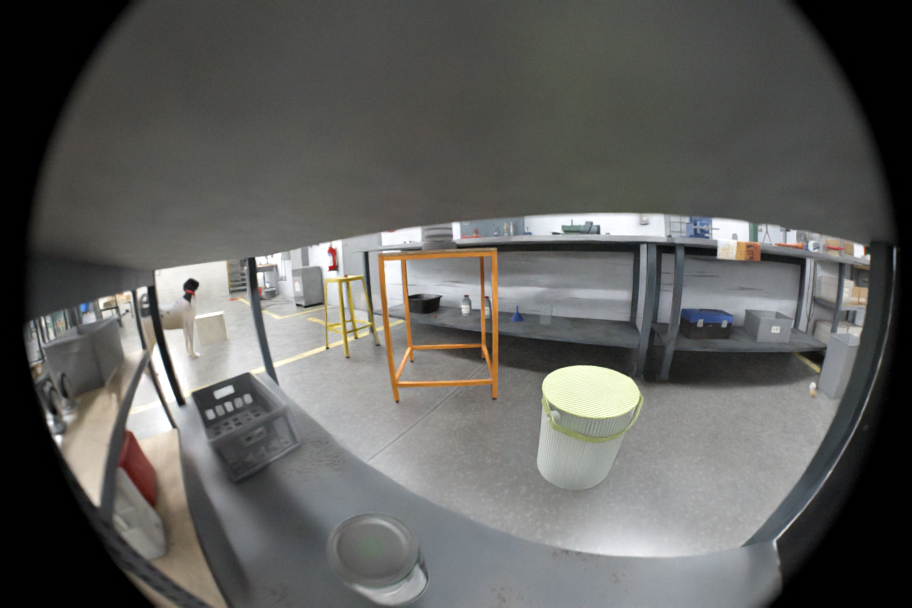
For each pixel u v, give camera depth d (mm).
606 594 159
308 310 3684
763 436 424
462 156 130
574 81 56
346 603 164
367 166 132
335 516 380
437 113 81
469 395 1358
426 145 111
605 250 1800
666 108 55
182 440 403
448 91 66
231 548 170
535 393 1326
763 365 897
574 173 154
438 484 728
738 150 59
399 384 1258
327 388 1383
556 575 238
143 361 392
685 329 1290
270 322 2906
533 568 266
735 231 1209
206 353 1625
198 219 146
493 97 70
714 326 1126
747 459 389
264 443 489
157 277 3713
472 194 229
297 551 250
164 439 425
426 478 756
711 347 1041
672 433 754
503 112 81
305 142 86
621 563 217
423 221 416
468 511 605
